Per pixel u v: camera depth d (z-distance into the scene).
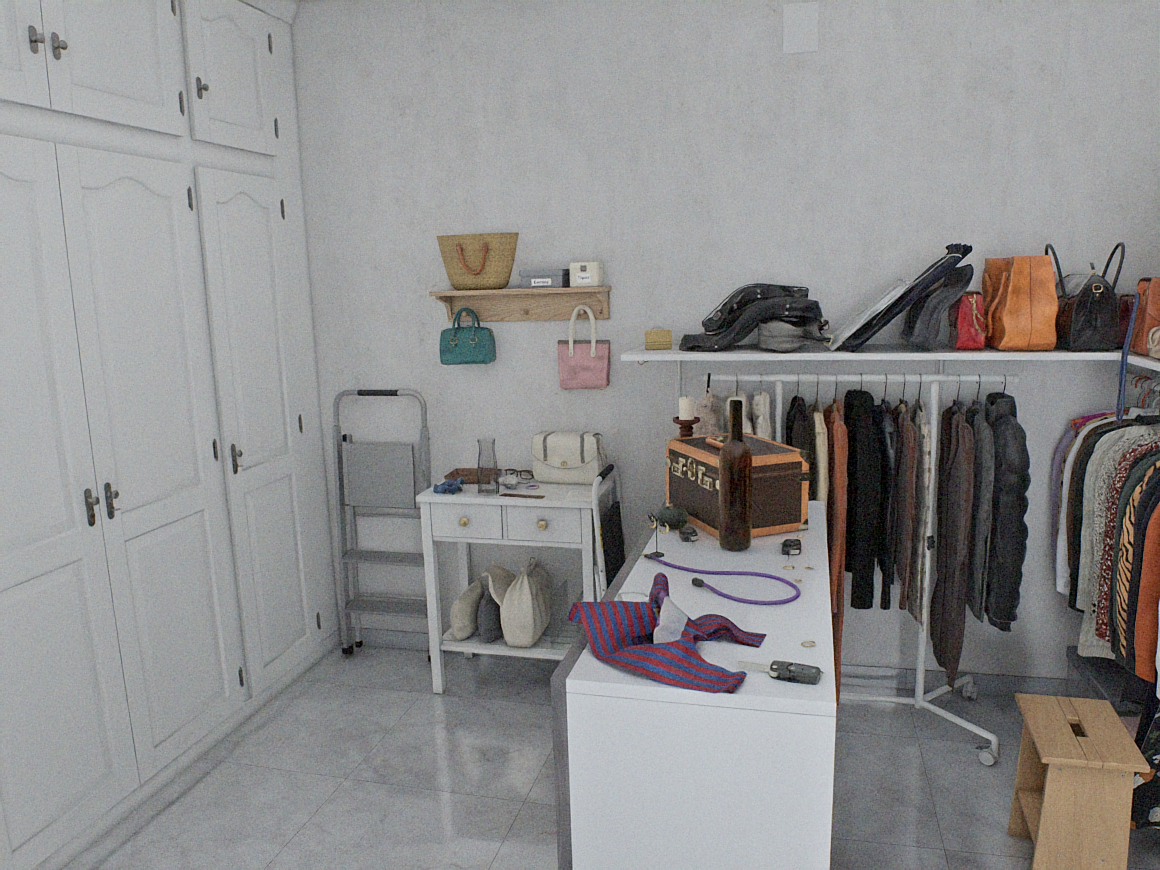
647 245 3.218
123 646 2.562
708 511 2.017
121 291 2.535
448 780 2.765
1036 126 2.833
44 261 2.264
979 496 2.689
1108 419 2.721
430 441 3.580
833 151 3.002
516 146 3.268
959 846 2.356
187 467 2.835
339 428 3.613
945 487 2.849
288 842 2.463
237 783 2.767
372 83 3.358
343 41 3.355
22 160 2.184
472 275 3.259
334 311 3.577
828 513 2.973
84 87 2.375
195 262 2.851
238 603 3.142
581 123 3.194
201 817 2.587
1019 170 2.870
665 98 3.105
